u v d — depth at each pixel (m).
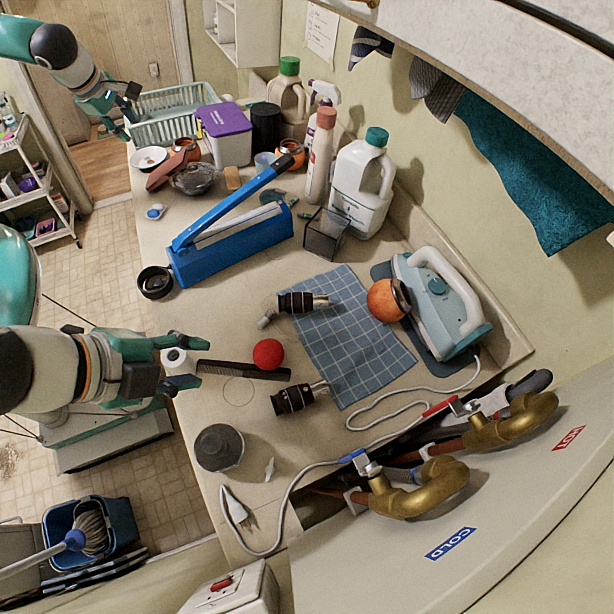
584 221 0.286
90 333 0.266
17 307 0.540
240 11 0.900
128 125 0.796
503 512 0.161
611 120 0.117
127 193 2.054
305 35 0.884
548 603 0.085
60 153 1.513
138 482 1.158
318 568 0.231
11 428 1.159
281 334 0.614
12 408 0.181
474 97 0.358
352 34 0.697
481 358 0.634
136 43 2.182
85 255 1.736
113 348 0.256
